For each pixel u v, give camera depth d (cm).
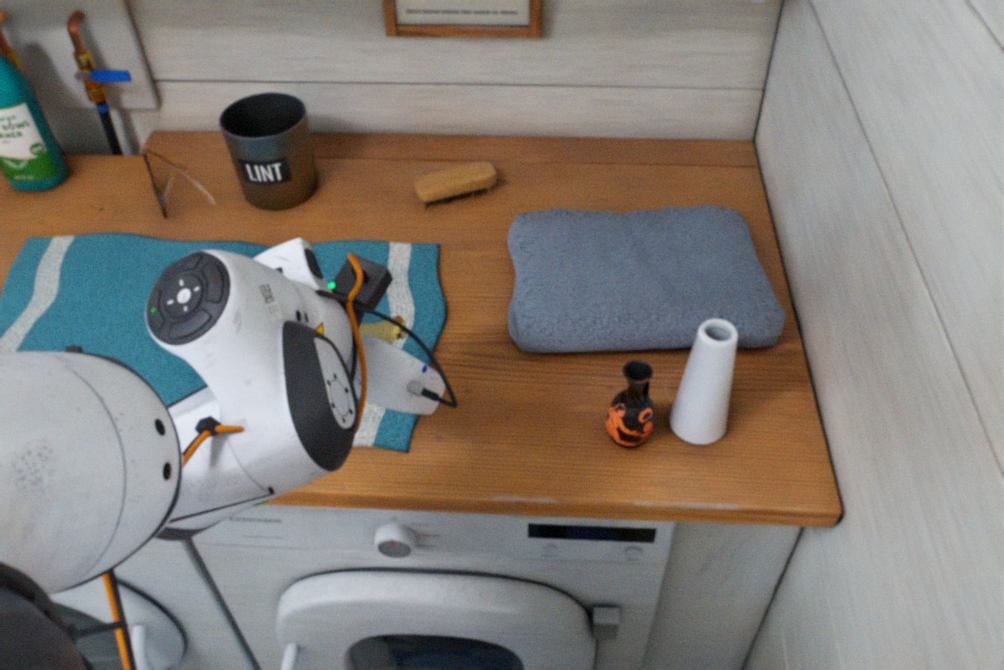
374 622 113.4
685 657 133.9
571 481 94.8
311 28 130.7
